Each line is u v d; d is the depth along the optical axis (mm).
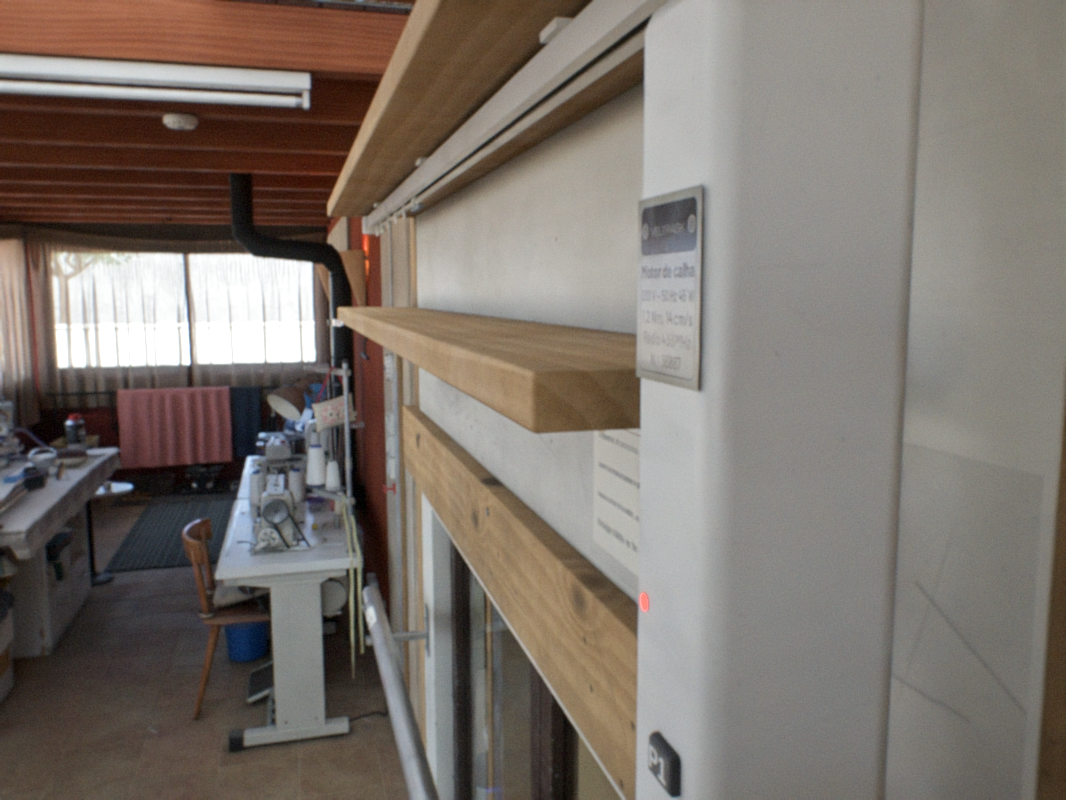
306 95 2449
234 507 4405
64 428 8147
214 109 3021
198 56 2339
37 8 2227
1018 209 239
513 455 804
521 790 1285
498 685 1268
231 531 3948
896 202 218
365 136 678
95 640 4664
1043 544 235
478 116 538
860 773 236
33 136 3516
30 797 3215
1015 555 245
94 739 3631
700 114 209
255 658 4407
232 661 4392
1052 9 226
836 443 221
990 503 253
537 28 383
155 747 3565
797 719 228
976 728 261
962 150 258
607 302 551
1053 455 231
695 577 222
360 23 2438
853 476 224
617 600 524
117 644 4611
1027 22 234
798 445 219
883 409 224
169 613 5052
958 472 264
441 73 461
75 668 4318
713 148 207
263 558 3547
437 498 1108
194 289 8224
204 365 8337
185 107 2996
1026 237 237
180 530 6789
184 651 4520
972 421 258
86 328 8013
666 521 237
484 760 2869
